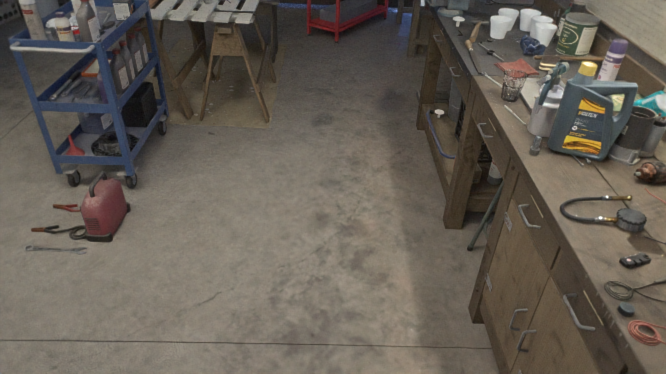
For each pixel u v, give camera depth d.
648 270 1.220
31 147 3.212
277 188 2.957
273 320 2.157
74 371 1.924
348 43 5.074
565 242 1.311
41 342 2.024
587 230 1.336
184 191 2.894
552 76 1.602
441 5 2.901
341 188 2.984
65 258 2.414
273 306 2.220
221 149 3.291
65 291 2.245
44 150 3.190
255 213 2.755
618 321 1.085
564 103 1.573
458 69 2.540
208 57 4.600
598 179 1.543
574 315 1.248
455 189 2.553
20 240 2.504
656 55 2.029
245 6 3.365
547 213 1.420
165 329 2.097
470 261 2.511
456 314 2.227
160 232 2.594
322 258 2.484
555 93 1.681
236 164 3.151
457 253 2.556
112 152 2.797
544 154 1.654
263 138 3.433
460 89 2.490
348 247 2.558
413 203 2.891
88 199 2.411
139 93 3.011
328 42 5.074
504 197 1.841
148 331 2.085
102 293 2.244
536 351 1.543
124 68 2.714
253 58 4.629
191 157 3.196
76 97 2.681
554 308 1.432
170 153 3.224
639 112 1.609
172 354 1.999
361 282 2.361
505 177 1.854
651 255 1.265
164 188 2.910
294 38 5.129
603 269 1.215
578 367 1.295
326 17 5.151
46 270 2.345
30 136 3.322
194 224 2.657
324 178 3.064
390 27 5.556
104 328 2.090
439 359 2.031
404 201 2.903
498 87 2.091
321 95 4.038
